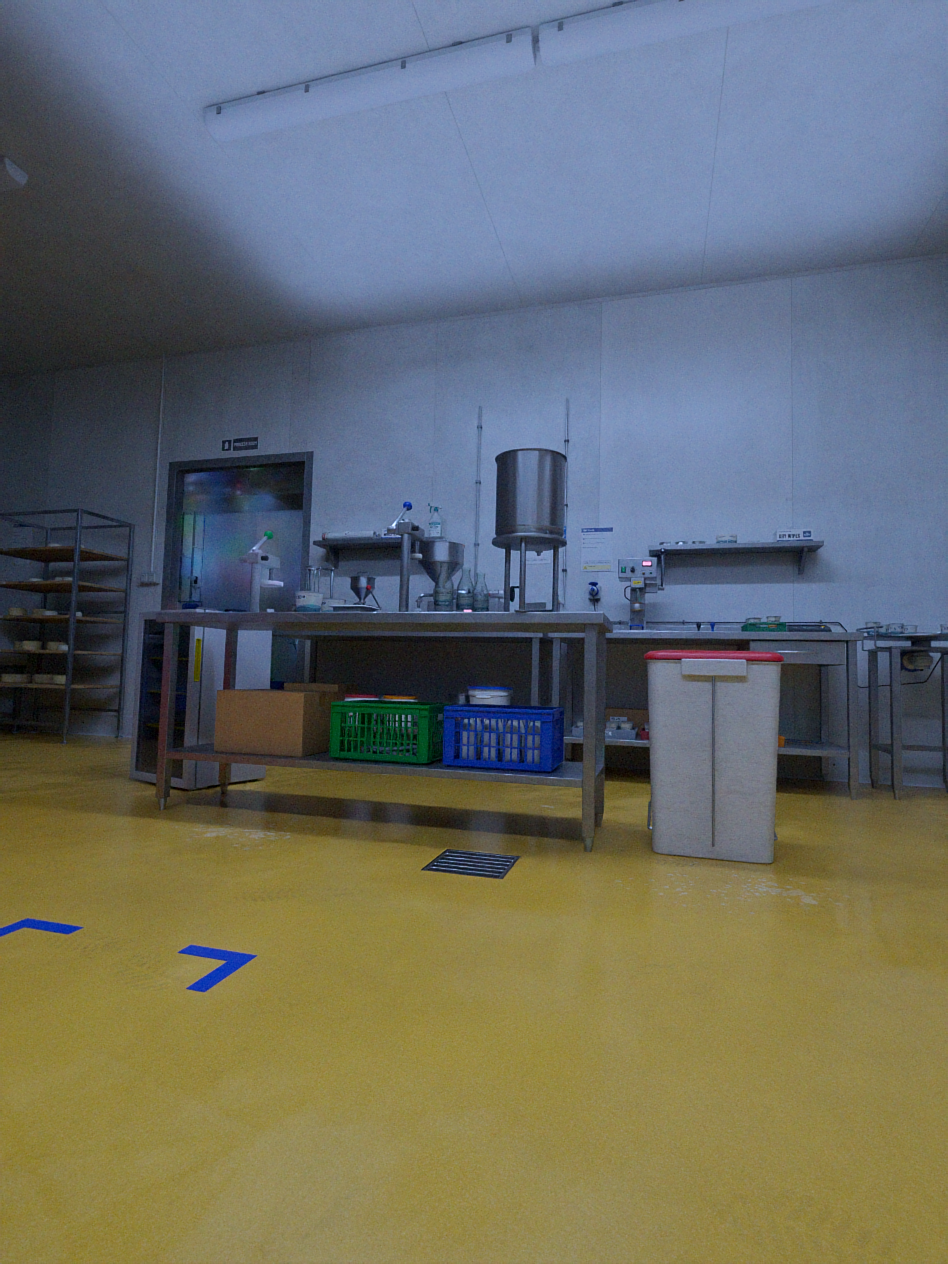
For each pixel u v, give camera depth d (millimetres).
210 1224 679
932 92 2877
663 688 2169
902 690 3842
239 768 3259
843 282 4087
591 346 4494
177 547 5387
